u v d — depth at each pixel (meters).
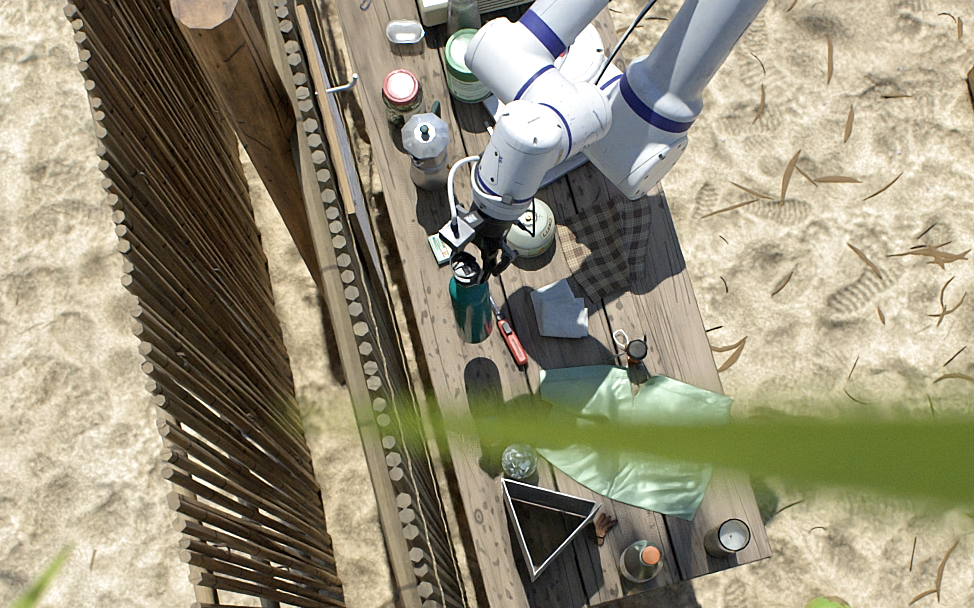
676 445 0.123
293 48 1.695
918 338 3.267
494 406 0.136
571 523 2.342
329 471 3.183
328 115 1.764
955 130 3.372
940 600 3.141
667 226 2.453
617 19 3.427
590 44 2.198
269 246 3.295
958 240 3.315
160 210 2.050
